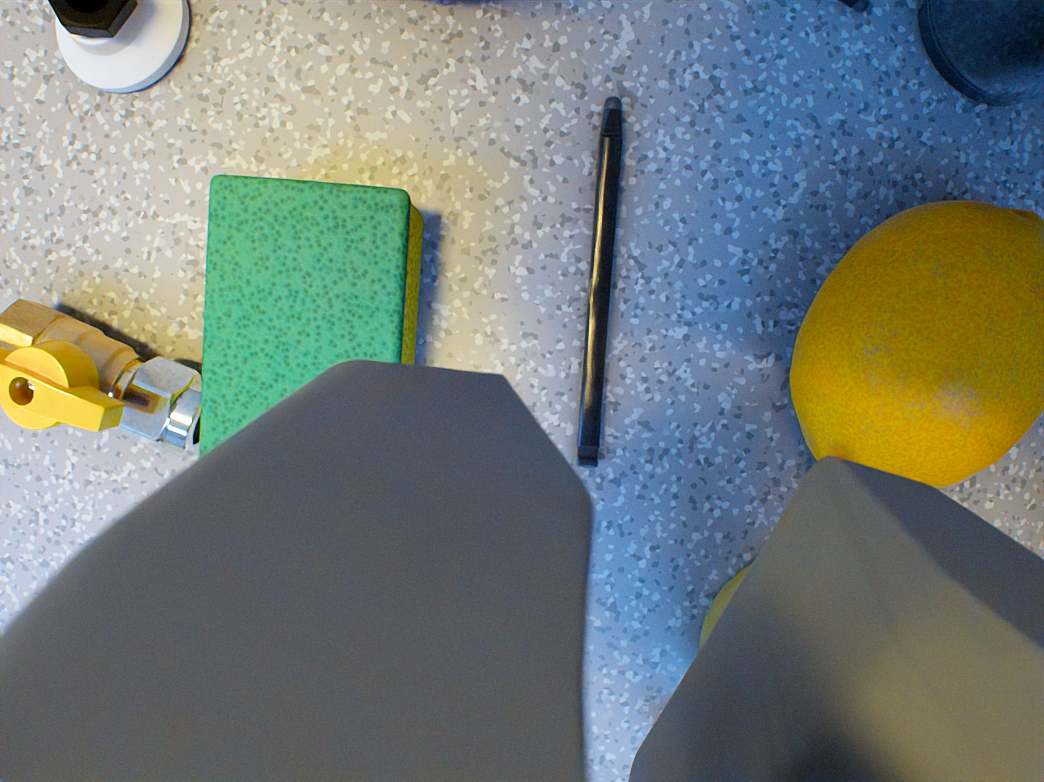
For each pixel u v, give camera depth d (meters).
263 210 0.212
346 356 0.216
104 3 0.211
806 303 0.248
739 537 0.257
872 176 0.243
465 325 0.251
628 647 0.262
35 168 0.247
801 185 0.244
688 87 0.241
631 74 0.241
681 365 0.251
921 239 0.192
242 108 0.244
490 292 0.249
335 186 0.211
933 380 0.182
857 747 0.056
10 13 0.241
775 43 0.239
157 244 0.249
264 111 0.244
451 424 0.054
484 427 0.054
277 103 0.244
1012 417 0.184
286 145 0.245
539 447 0.053
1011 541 0.063
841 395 0.198
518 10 0.239
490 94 0.242
